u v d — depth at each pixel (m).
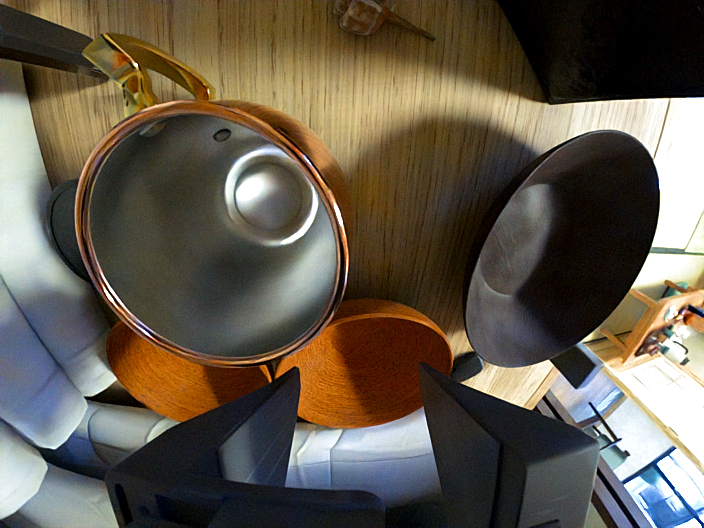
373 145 0.134
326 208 0.056
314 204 0.145
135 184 0.076
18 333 0.091
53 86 0.090
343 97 0.120
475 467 0.053
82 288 0.138
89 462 0.176
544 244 0.175
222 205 0.139
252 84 0.112
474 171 0.146
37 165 0.097
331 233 0.133
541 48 0.097
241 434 0.059
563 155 0.118
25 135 0.086
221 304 0.113
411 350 0.186
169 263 0.102
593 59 0.077
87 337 0.140
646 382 1.231
